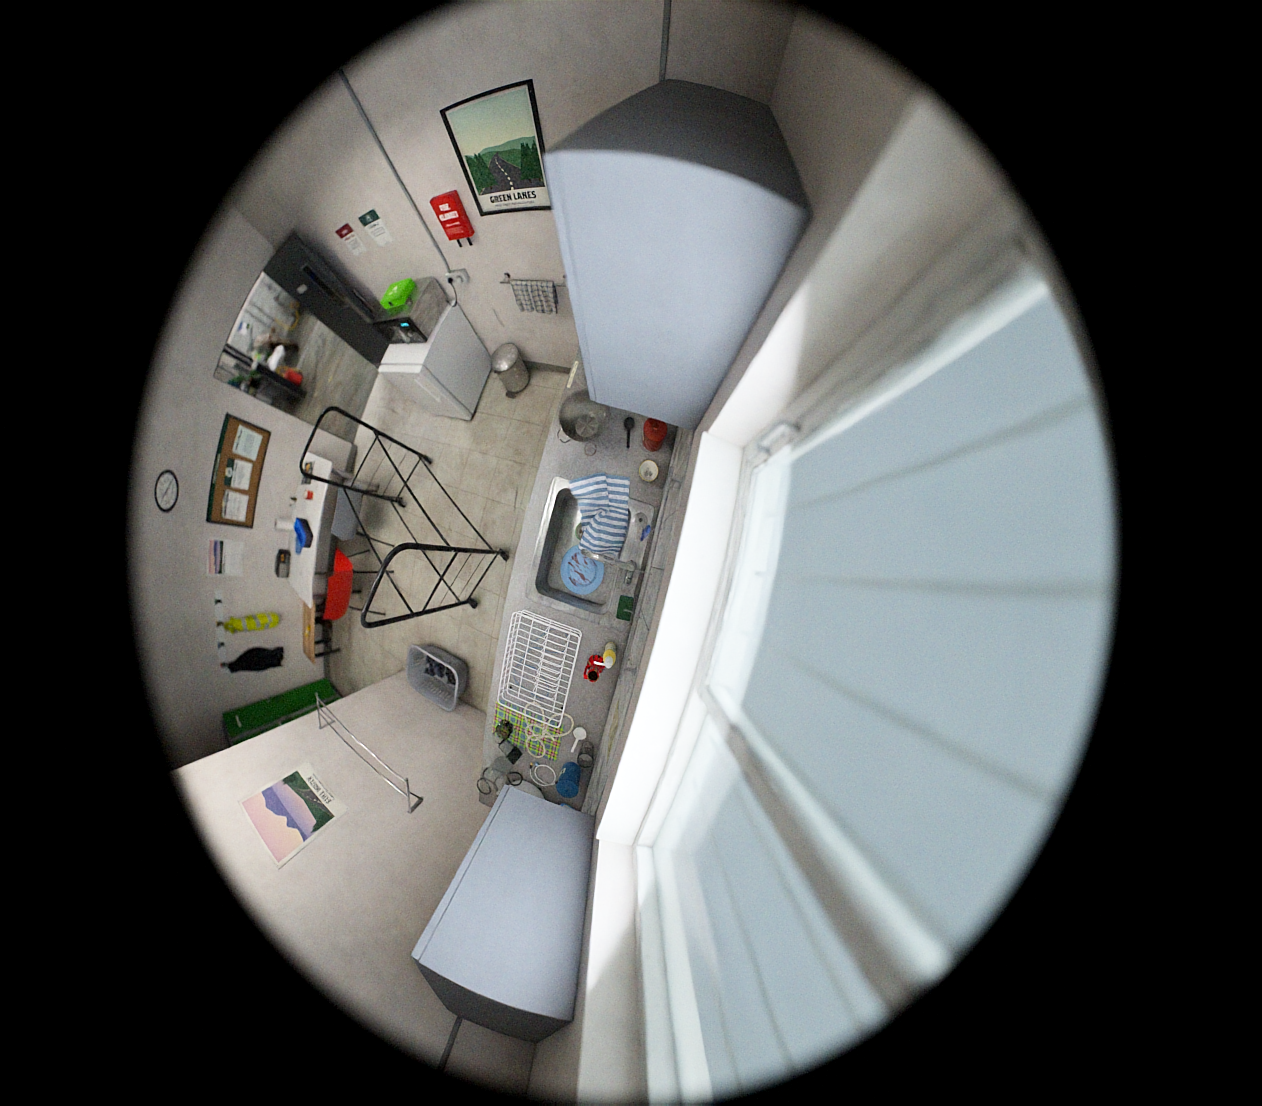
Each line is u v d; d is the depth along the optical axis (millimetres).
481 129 376
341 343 2385
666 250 280
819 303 201
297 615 1624
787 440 389
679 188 188
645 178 184
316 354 2395
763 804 211
